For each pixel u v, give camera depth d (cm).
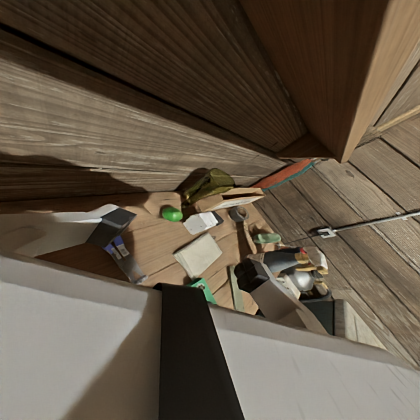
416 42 7.6
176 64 16.2
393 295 95.5
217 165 47.2
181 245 41.3
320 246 117.5
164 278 33.6
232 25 14.8
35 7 10.0
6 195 25.3
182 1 12.1
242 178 74.8
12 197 26.3
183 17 13.0
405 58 8.5
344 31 7.3
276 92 26.0
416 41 7.5
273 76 22.6
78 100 16.0
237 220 62.9
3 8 9.6
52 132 18.2
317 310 96.8
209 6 13.0
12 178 22.4
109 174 30.5
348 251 106.5
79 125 18.7
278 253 44.1
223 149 38.7
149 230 38.5
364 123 17.7
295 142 52.2
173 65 16.2
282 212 132.3
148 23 12.6
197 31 14.3
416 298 89.2
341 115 16.3
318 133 37.3
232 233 58.1
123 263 30.2
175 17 12.8
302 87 18.7
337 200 105.3
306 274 96.7
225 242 52.5
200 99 21.6
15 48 11.3
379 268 97.5
